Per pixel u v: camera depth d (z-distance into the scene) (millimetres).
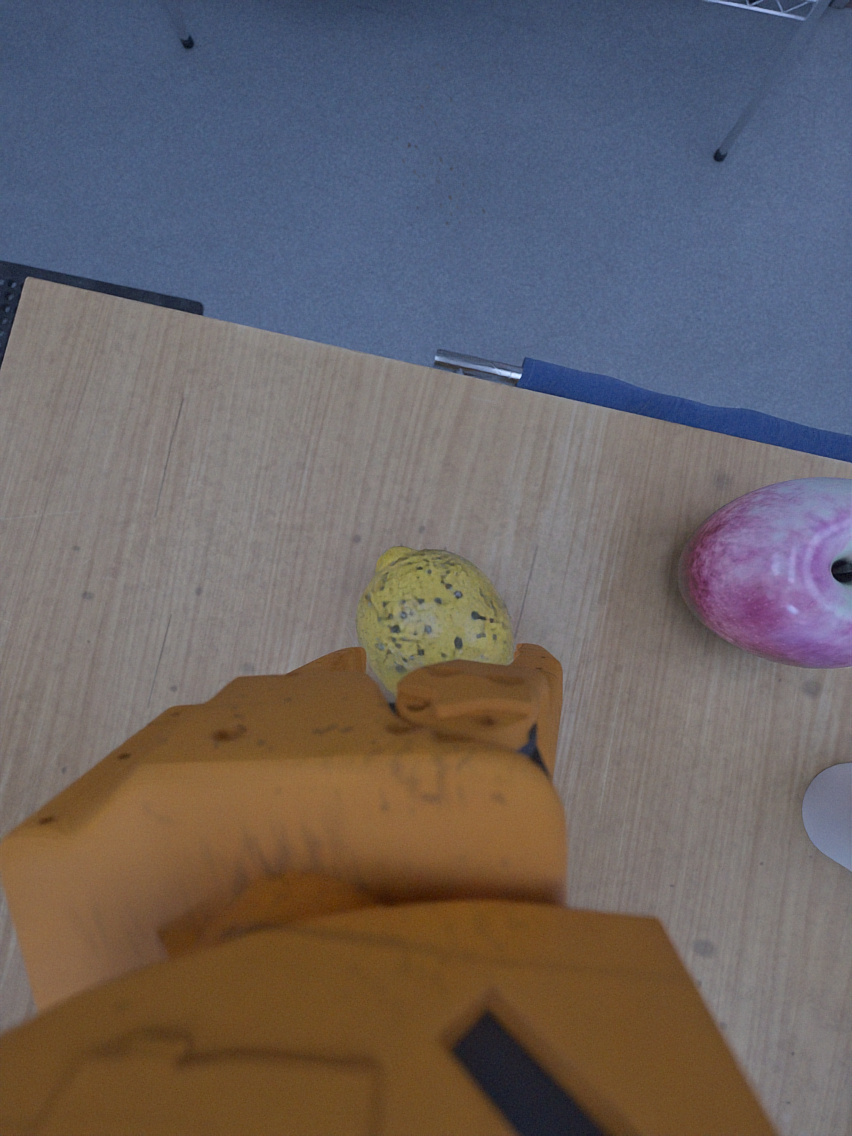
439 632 152
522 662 111
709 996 204
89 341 221
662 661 211
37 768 213
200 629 214
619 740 210
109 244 1160
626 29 1165
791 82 1153
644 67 1160
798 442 305
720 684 210
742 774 208
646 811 208
